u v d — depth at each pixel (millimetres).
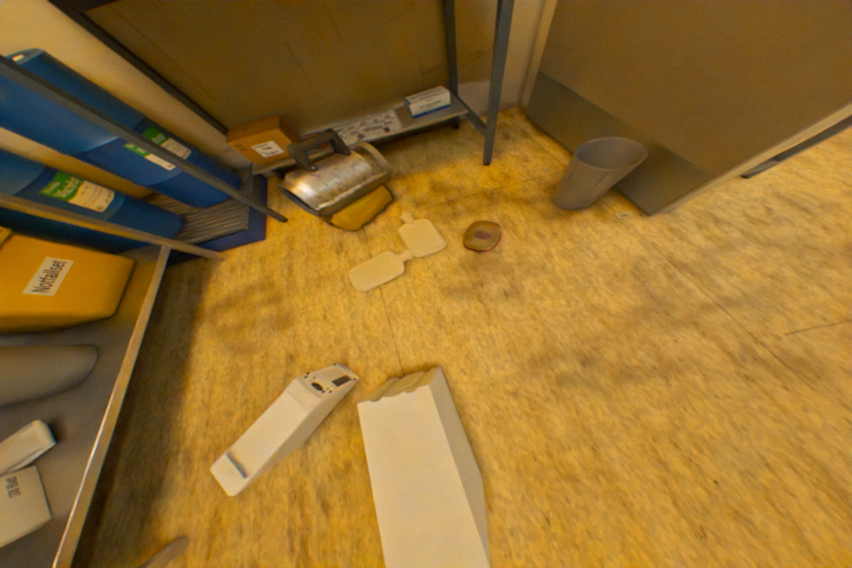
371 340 778
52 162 997
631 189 833
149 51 752
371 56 913
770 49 437
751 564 441
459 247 903
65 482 515
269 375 776
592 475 535
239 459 506
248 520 597
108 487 689
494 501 540
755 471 498
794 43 411
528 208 941
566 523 505
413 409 480
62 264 675
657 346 637
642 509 497
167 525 620
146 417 775
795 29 405
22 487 503
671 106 618
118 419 787
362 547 539
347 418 675
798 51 411
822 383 547
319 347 796
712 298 673
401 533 393
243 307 931
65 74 648
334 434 661
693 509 486
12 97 593
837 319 602
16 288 586
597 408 593
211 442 704
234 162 1209
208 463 677
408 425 467
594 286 745
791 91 436
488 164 1097
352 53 888
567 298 740
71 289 672
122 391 620
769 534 455
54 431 578
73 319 681
